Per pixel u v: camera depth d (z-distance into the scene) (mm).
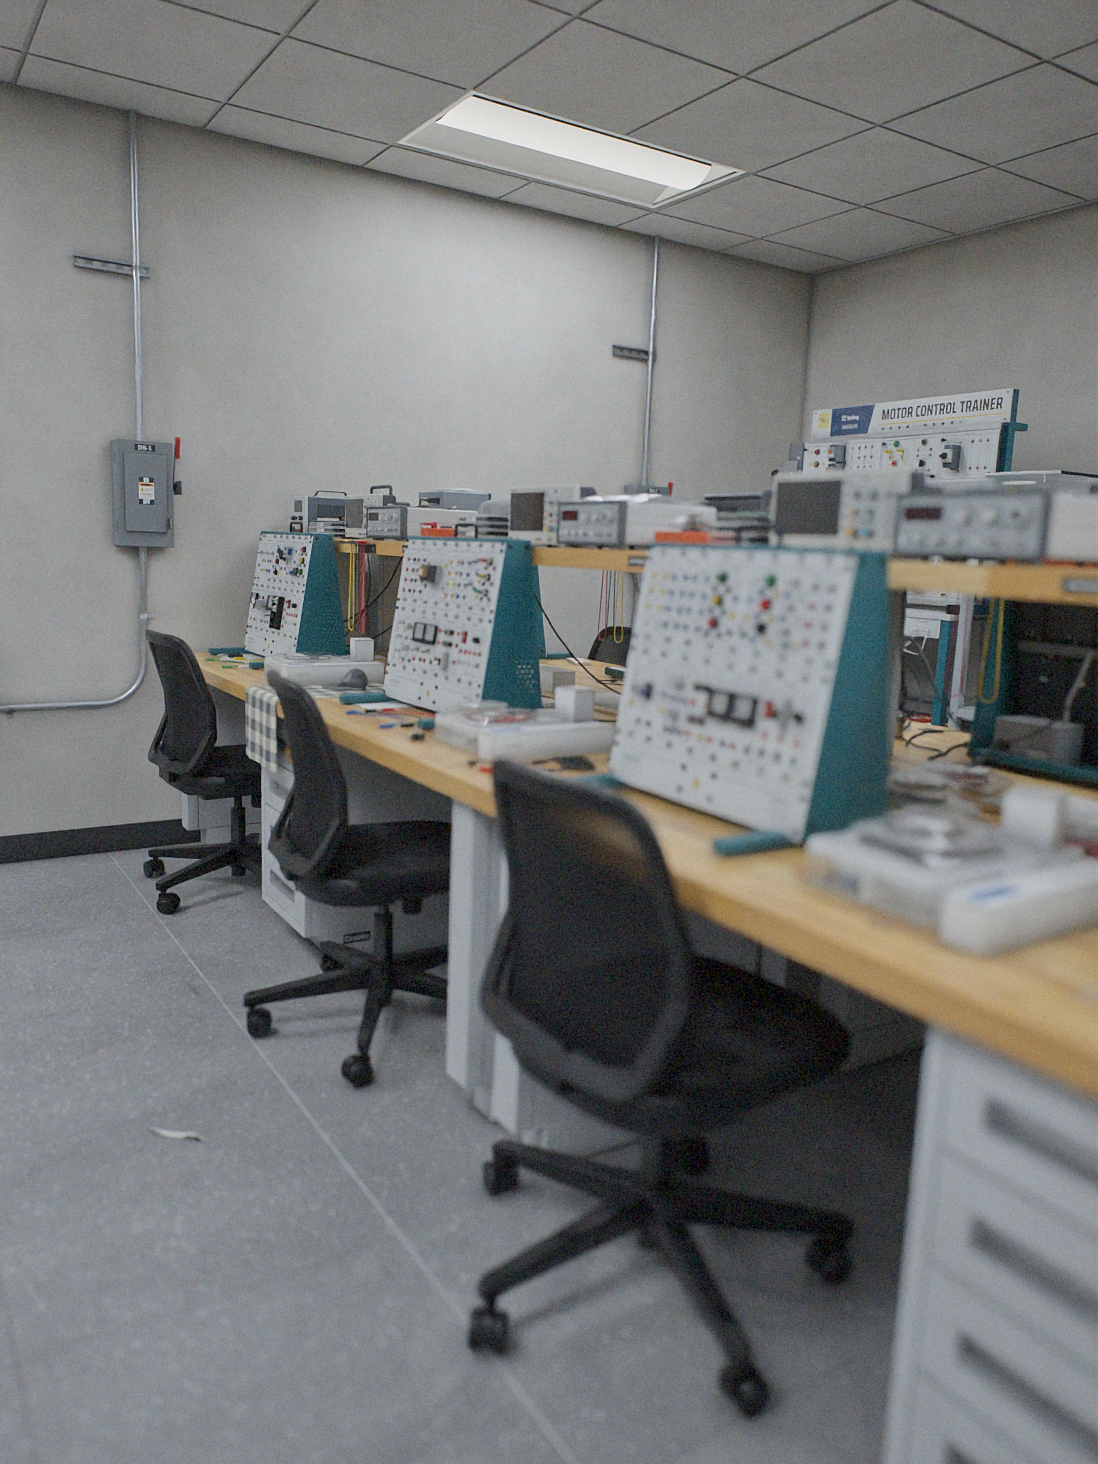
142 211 3816
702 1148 2123
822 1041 1696
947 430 4380
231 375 4069
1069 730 2328
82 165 3693
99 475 3880
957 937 1283
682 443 5258
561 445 4893
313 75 3377
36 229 3651
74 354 3774
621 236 4884
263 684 3317
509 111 3733
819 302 5512
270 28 3075
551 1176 1940
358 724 2667
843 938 1299
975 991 1154
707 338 5236
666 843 1691
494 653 2670
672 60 3174
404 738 2503
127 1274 1779
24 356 3693
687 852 1645
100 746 4033
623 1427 1509
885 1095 2476
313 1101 2349
